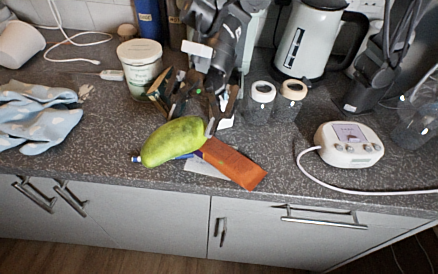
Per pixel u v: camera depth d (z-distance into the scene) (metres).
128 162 0.473
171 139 0.375
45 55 0.722
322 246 0.770
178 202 0.601
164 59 0.745
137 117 0.561
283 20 0.764
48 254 1.157
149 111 0.578
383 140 0.556
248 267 1.166
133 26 0.788
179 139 0.379
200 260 1.175
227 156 0.455
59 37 0.802
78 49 0.757
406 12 0.413
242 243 0.822
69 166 0.459
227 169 0.431
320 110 0.618
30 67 0.674
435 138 0.570
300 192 0.449
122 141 0.509
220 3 0.356
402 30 0.433
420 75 0.884
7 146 0.467
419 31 0.766
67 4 0.788
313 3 0.538
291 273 1.159
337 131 0.499
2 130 0.467
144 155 0.359
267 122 0.575
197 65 0.384
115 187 0.567
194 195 0.561
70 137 0.508
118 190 0.579
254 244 0.819
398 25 0.444
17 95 0.477
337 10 0.538
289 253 0.867
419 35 0.775
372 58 0.519
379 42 0.493
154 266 1.146
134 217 0.718
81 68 0.686
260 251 0.880
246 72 0.696
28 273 1.102
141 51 0.523
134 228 0.803
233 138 0.533
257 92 0.501
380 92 0.578
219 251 0.932
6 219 0.846
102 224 0.801
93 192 0.602
